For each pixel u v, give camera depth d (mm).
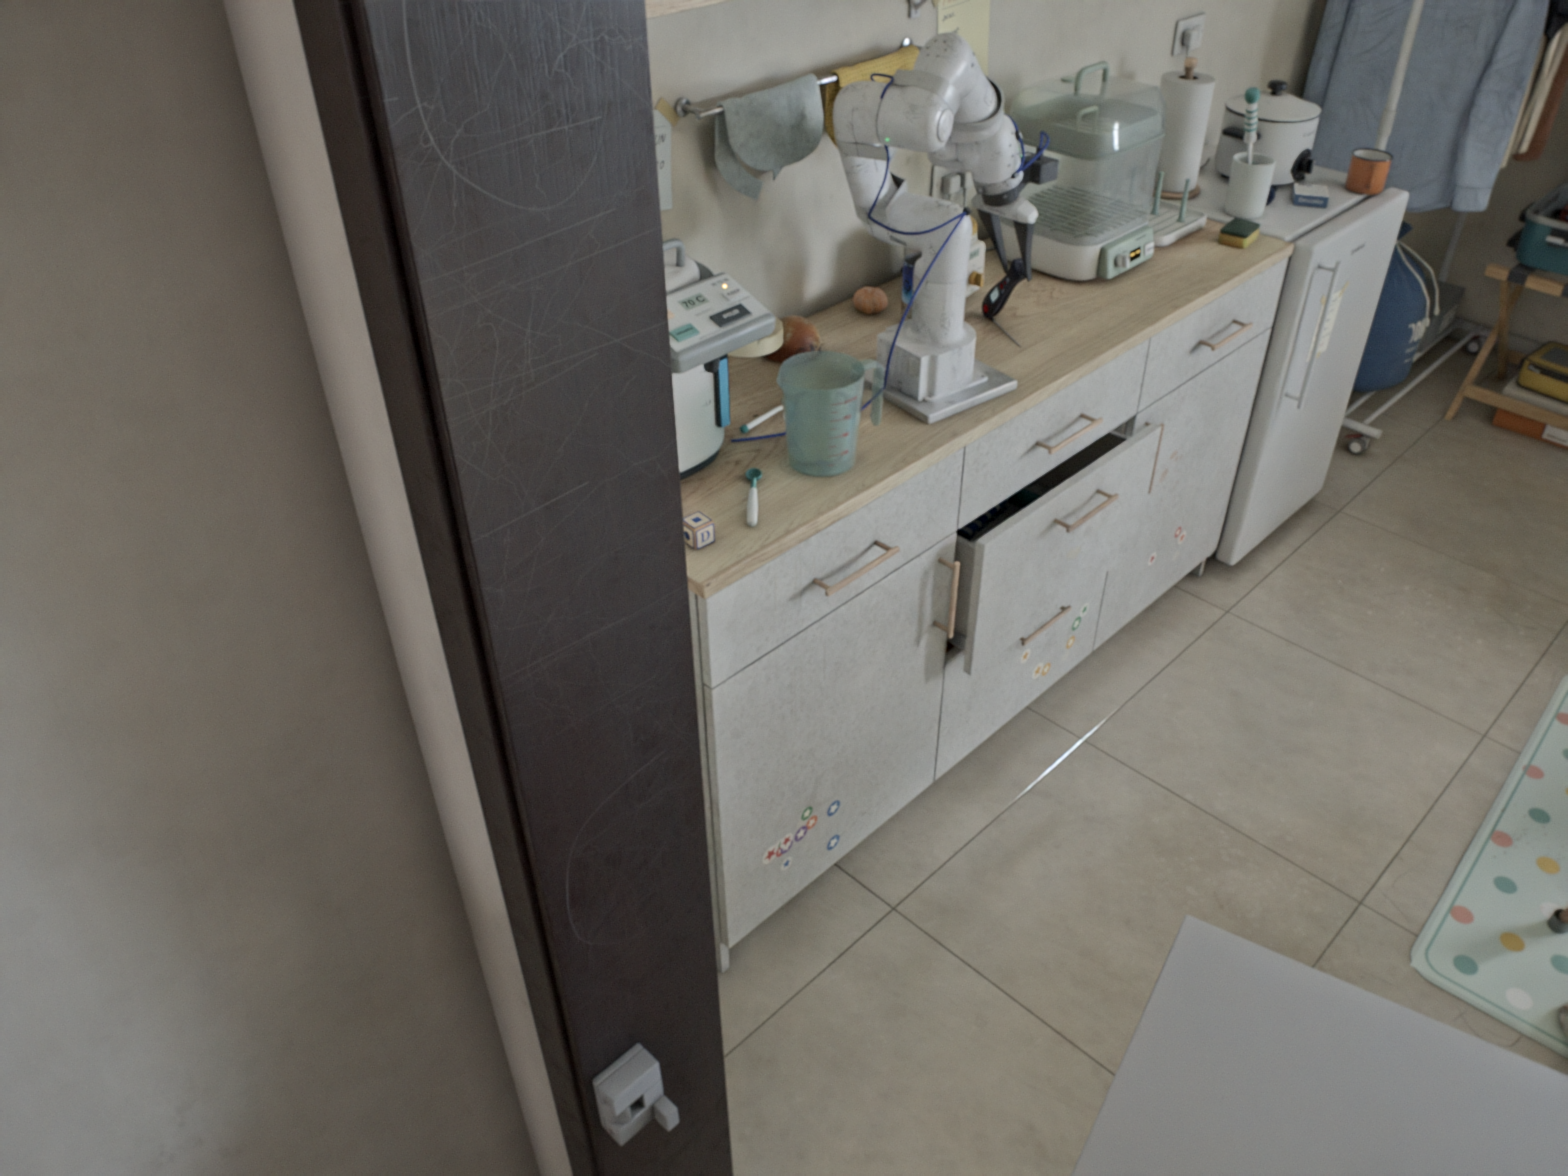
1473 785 2375
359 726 926
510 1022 1180
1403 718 2531
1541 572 2938
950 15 2097
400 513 781
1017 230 1908
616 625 828
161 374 703
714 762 1727
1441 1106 947
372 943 1039
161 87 636
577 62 617
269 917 942
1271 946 2080
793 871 2033
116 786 796
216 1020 948
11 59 581
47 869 785
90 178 630
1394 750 2456
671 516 821
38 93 596
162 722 801
